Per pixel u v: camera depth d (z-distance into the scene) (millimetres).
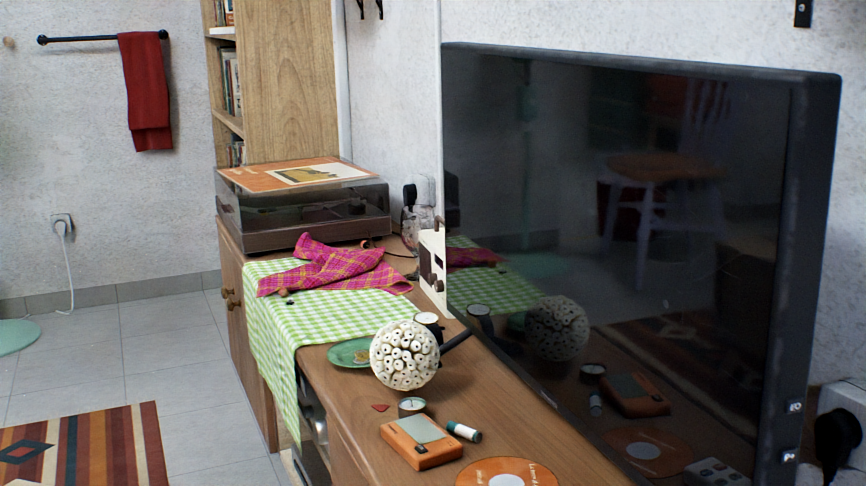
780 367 619
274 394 1591
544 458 974
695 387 716
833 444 755
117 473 1975
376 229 1881
